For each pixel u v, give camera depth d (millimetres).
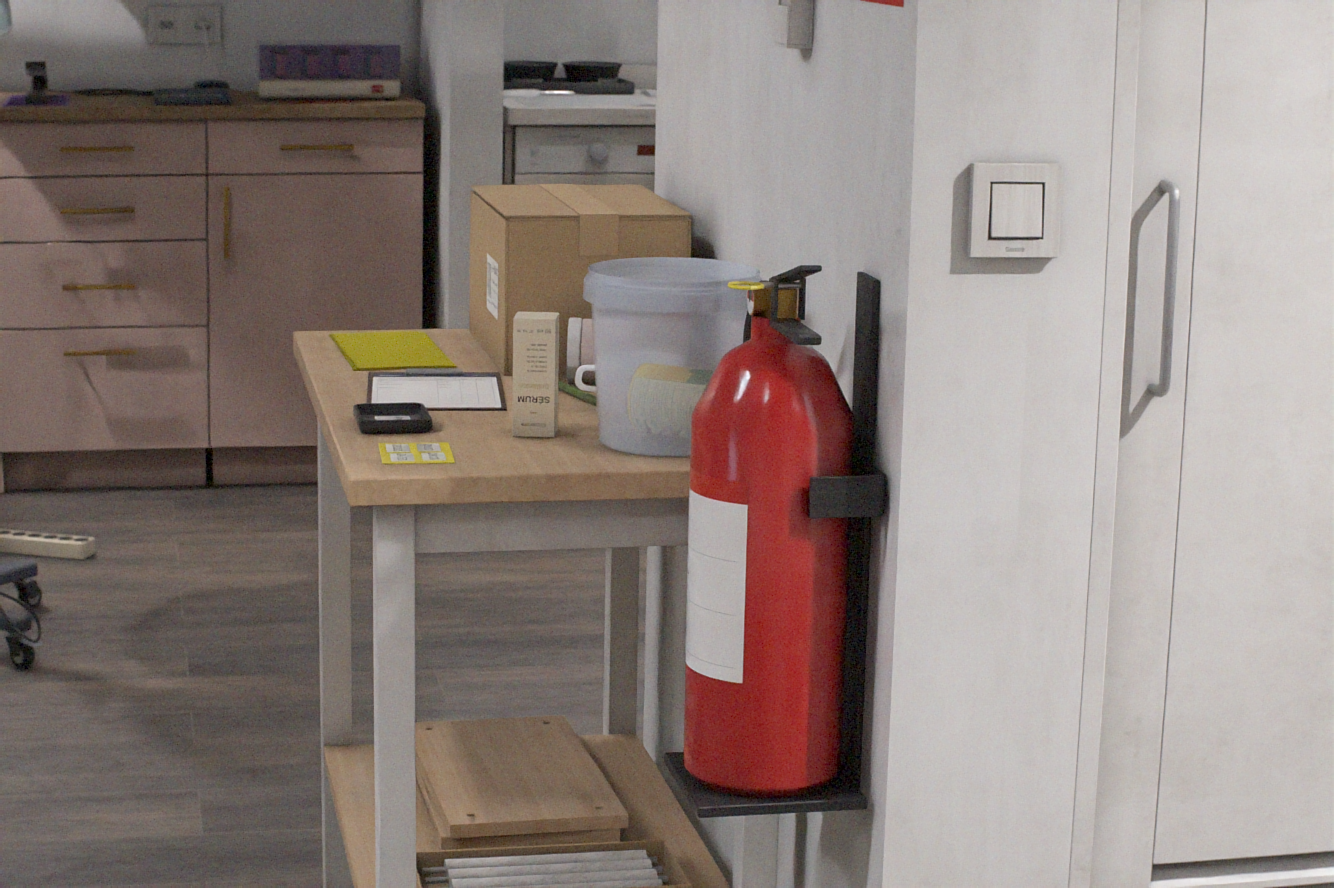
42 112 5787
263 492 6064
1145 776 2632
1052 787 2573
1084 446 2501
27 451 5966
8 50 6222
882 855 2557
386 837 2741
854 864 2658
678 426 2798
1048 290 2459
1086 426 2497
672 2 3441
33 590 5031
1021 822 2575
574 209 3206
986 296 2448
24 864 3717
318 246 6000
